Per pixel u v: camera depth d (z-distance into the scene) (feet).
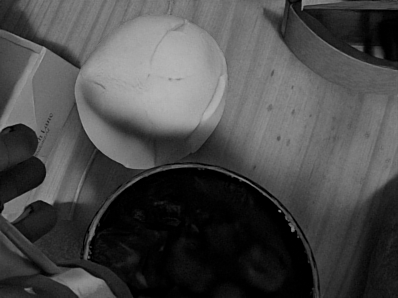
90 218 0.940
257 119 0.833
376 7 0.599
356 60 0.602
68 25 1.161
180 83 0.633
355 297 0.637
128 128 0.648
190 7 0.993
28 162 0.483
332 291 0.660
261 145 0.813
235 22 0.924
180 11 1.002
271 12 0.890
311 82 0.803
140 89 0.636
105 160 0.970
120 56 0.665
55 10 1.204
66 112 1.042
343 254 0.673
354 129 0.735
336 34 0.763
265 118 0.826
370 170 0.697
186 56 0.642
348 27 0.726
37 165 0.487
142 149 0.685
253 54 0.881
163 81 0.630
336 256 0.678
